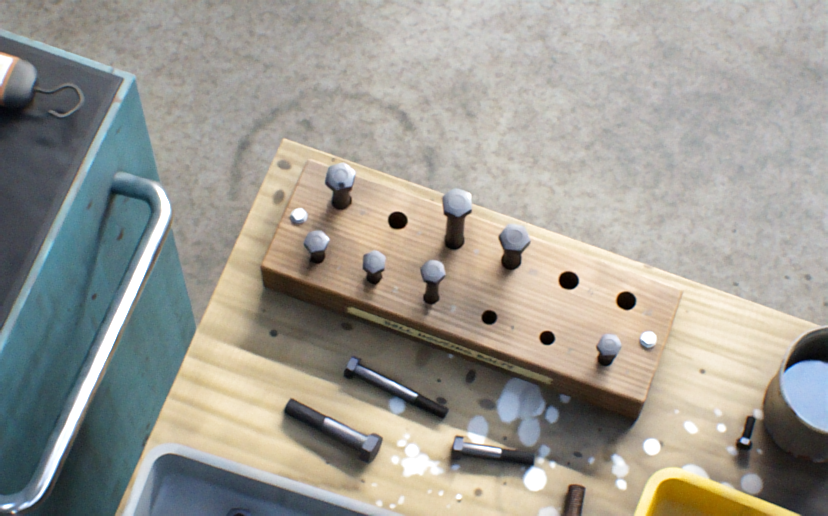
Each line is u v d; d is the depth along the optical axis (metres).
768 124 2.825
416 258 1.747
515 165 2.794
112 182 1.785
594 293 1.736
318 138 2.807
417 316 1.726
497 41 2.872
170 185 2.775
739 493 1.671
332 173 1.721
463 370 1.760
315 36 2.872
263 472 1.674
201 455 1.679
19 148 1.708
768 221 2.765
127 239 1.900
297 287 1.755
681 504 1.707
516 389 1.753
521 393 1.752
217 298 1.784
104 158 1.738
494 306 1.730
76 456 1.984
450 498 1.713
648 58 2.864
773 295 2.721
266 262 1.744
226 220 2.755
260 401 1.746
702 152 2.806
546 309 1.730
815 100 2.841
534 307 1.730
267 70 2.849
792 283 2.728
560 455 1.730
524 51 2.866
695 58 2.865
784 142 2.814
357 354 1.765
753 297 2.719
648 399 1.751
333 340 1.770
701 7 2.900
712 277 2.730
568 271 1.746
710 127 2.822
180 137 2.805
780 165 2.799
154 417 2.260
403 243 1.753
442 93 2.837
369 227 1.759
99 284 1.858
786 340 1.774
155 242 1.746
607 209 2.769
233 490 1.705
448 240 1.742
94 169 1.721
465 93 2.838
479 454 1.717
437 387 1.753
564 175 2.789
